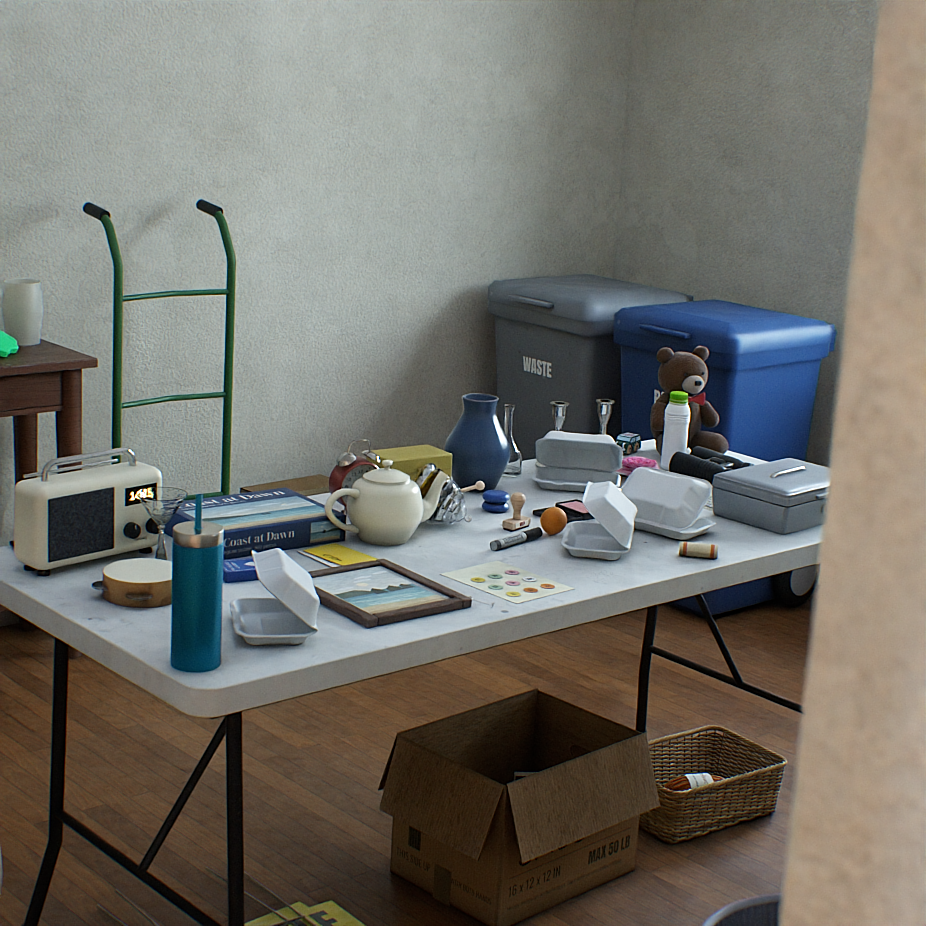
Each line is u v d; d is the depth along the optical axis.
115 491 2.965
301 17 5.007
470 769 3.318
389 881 3.498
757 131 5.546
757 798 3.846
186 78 4.802
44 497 2.864
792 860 0.788
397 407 5.571
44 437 4.756
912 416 0.711
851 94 5.263
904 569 0.723
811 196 5.419
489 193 5.630
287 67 5.013
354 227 5.299
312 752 4.087
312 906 3.367
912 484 0.715
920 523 0.714
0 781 3.843
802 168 5.432
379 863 3.570
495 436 3.553
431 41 5.338
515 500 3.319
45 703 4.282
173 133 4.813
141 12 4.668
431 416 5.676
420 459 3.429
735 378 4.919
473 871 3.348
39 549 2.882
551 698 3.708
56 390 4.387
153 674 2.544
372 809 3.811
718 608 5.152
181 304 4.952
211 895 3.403
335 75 5.130
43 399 4.369
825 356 5.146
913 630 0.723
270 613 2.790
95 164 4.677
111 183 4.721
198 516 2.504
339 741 4.157
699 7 5.661
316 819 3.749
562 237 5.891
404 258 5.455
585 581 3.047
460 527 3.329
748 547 3.306
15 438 4.636
